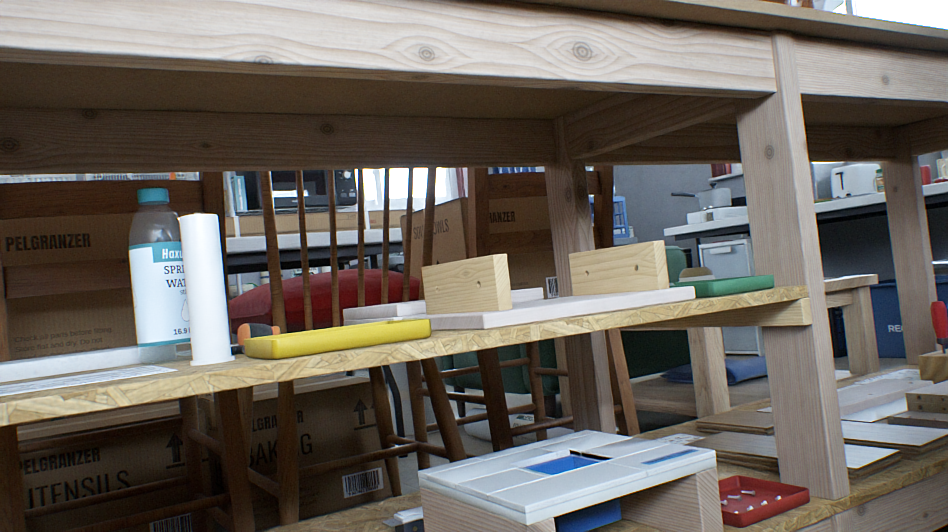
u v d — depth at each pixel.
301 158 1.275
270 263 1.458
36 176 3.899
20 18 0.620
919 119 2.078
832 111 1.811
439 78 0.839
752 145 1.146
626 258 1.048
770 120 1.116
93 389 0.616
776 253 1.125
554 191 1.565
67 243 1.344
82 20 0.643
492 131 1.475
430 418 2.875
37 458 1.628
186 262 0.782
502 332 0.817
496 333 0.813
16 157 1.065
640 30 0.973
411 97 1.256
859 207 3.496
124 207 1.270
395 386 2.514
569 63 0.909
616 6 0.932
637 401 2.240
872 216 4.121
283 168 1.274
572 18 0.917
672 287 1.074
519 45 0.874
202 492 1.700
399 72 0.800
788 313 1.093
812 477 1.102
